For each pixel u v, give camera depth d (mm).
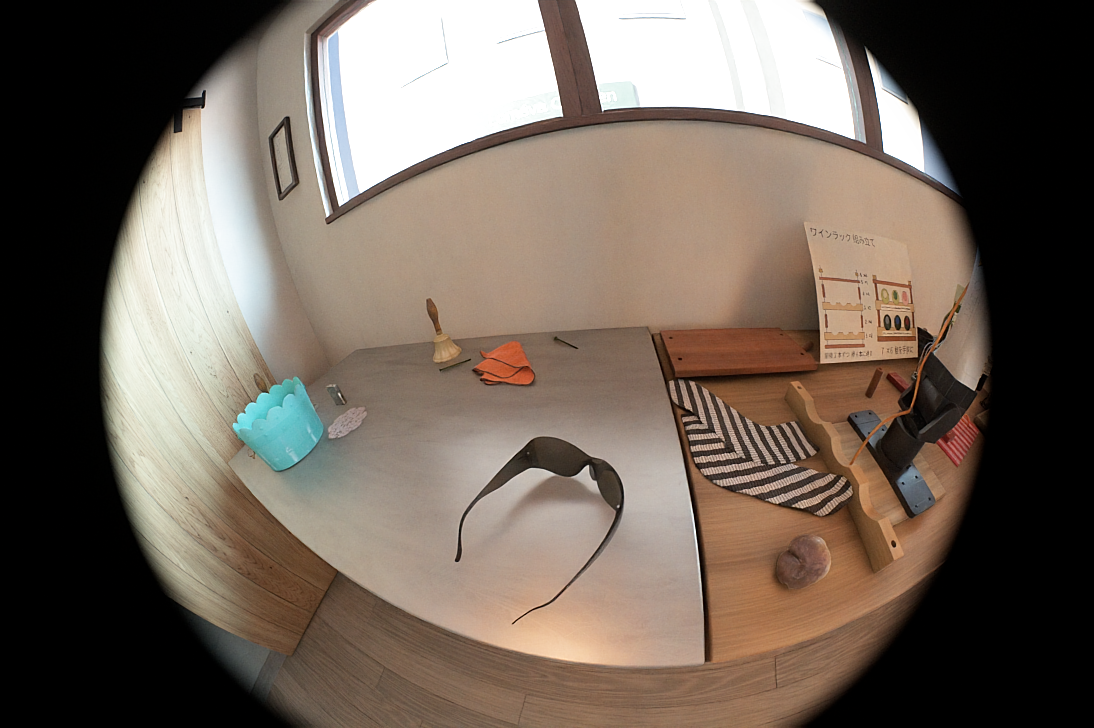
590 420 390
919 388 125
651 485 275
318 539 239
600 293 622
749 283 518
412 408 491
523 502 287
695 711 275
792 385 328
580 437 364
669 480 274
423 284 703
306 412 412
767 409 345
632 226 524
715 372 419
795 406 317
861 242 303
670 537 216
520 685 458
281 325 765
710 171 416
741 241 475
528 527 257
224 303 490
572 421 395
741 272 511
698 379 451
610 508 261
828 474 210
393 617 655
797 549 146
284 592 501
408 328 798
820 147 286
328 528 256
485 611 179
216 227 419
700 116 349
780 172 362
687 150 406
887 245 272
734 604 148
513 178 515
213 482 394
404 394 543
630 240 541
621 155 446
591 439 357
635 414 382
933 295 276
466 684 455
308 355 900
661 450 315
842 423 252
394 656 512
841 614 81
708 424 346
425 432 422
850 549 127
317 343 948
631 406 399
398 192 566
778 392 368
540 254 601
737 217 450
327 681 333
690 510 235
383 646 539
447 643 588
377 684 394
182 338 339
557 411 420
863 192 286
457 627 164
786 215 408
